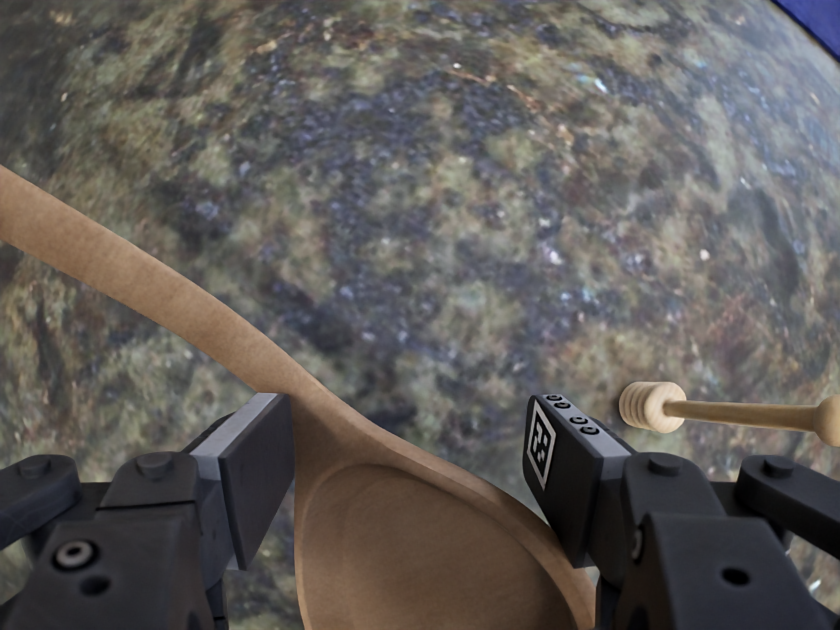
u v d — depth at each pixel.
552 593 0.074
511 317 0.174
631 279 0.177
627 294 0.176
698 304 0.176
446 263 0.177
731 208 0.182
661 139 0.185
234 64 0.189
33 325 0.173
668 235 0.179
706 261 0.178
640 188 0.182
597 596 0.054
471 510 0.086
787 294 0.177
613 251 0.178
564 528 0.068
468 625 0.083
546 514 0.078
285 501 0.165
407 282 0.176
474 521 0.086
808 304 0.176
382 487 0.097
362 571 0.097
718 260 0.178
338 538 0.099
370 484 0.098
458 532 0.088
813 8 0.201
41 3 0.203
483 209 0.180
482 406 0.170
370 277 0.176
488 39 0.191
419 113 0.185
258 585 0.161
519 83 0.188
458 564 0.087
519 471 0.167
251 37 0.191
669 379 0.172
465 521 0.087
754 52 0.195
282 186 0.181
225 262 0.177
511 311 0.175
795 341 0.174
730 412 0.105
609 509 0.056
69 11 0.200
